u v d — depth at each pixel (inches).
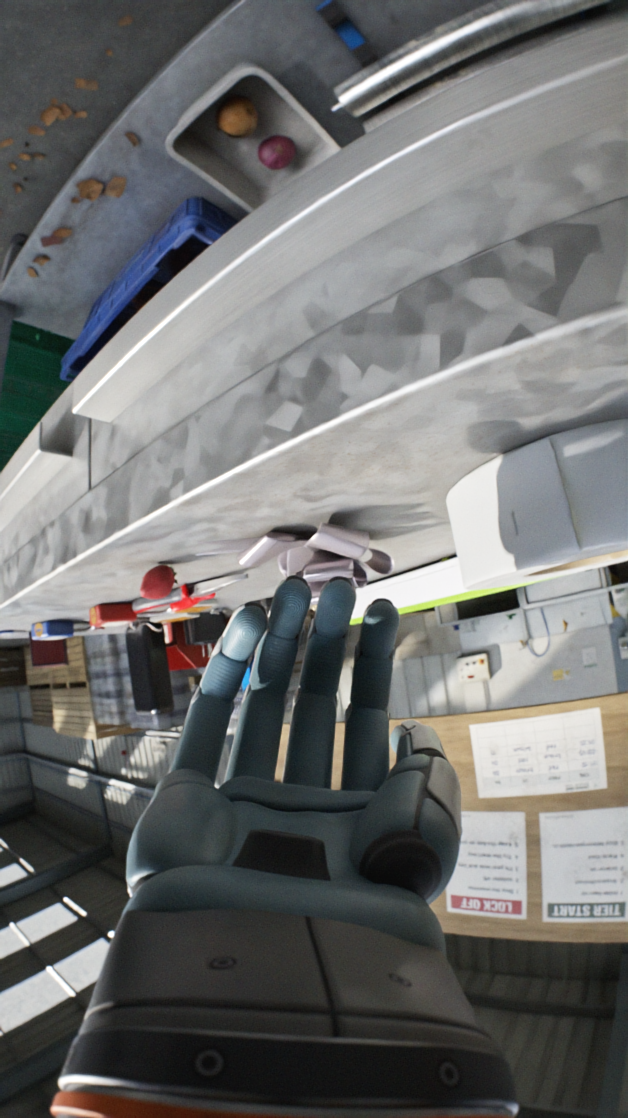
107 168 18.04
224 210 23.15
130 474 9.04
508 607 182.21
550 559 7.18
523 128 4.40
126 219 22.04
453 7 10.67
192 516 8.86
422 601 20.45
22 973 203.42
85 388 10.18
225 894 2.50
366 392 5.71
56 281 25.28
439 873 3.17
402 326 5.39
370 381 5.67
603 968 137.88
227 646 6.01
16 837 439.86
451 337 4.99
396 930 2.41
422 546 16.14
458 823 3.82
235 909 2.40
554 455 6.99
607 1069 81.05
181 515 8.68
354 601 6.57
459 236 5.72
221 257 7.23
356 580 13.12
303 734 6.30
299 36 12.45
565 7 8.47
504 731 25.68
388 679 6.79
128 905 2.47
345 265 6.99
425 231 6.06
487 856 25.48
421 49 12.00
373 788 5.62
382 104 16.65
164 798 3.85
